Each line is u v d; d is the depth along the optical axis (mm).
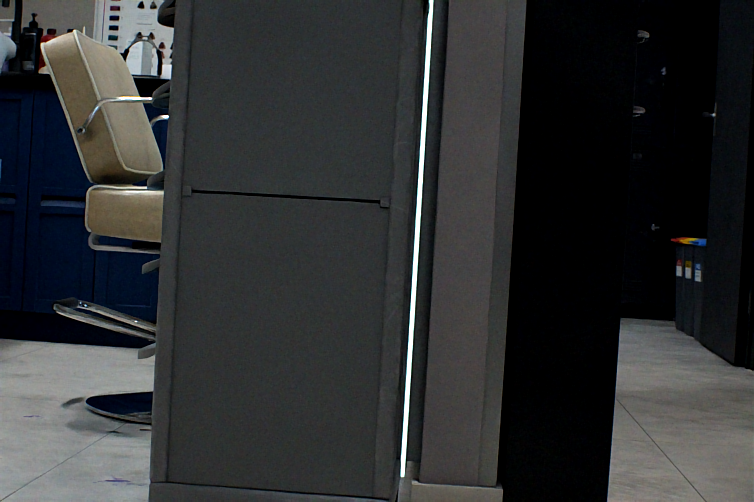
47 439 2855
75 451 2743
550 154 2224
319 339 1879
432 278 2222
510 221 2210
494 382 2218
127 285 4677
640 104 7748
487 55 2206
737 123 5571
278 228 1879
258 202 1879
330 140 1871
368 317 1875
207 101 1880
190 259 1887
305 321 1880
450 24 2208
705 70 7722
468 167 2213
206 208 1884
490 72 2207
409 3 1857
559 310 2230
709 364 5342
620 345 5986
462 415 2223
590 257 2225
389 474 1876
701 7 7713
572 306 2229
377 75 1866
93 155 3160
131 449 2809
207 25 1877
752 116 5280
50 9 5288
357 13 1865
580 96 2219
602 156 2220
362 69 1867
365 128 1868
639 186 7760
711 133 7729
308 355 1881
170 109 1880
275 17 1871
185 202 1885
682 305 6990
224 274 1884
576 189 2223
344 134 1870
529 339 2234
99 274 4675
